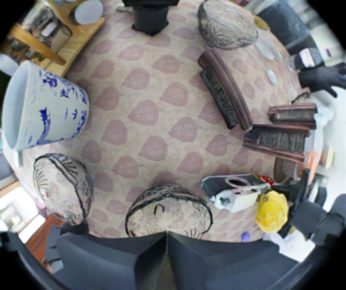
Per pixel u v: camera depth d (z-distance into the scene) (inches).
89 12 2.14
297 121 4.40
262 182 6.30
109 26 4.77
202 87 6.62
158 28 5.00
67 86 3.52
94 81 5.57
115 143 6.39
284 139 4.10
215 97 6.50
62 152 5.83
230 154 7.60
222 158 7.54
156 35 5.58
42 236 13.82
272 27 8.31
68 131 4.41
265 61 7.00
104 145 6.30
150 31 5.11
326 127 7.27
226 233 9.28
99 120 6.04
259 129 6.09
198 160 7.28
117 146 6.43
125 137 6.44
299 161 2.90
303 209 2.69
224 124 7.18
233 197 5.08
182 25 5.62
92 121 5.97
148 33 5.28
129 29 5.16
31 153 5.08
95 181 6.50
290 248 5.16
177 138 6.88
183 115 6.73
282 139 4.28
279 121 6.15
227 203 4.87
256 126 6.37
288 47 6.84
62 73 4.34
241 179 6.97
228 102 5.92
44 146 5.41
